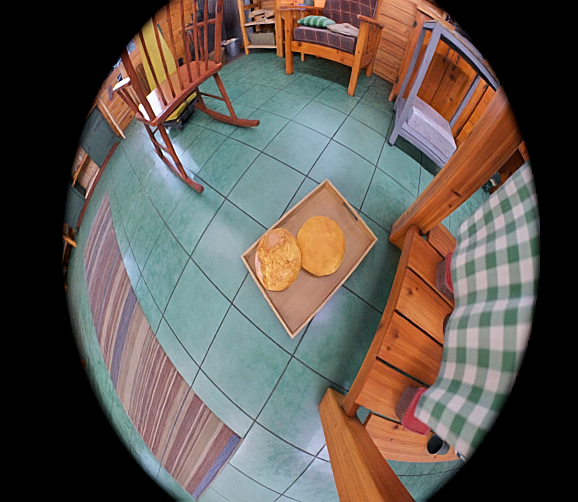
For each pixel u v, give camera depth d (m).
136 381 0.433
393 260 0.670
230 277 0.640
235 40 1.270
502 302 0.062
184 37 0.246
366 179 0.792
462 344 0.099
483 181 0.212
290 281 0.555
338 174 0.794
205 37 0.327
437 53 0.465
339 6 0.686
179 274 0.635
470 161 0.219
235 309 0.605
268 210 0.728
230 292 0.623
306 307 0.608
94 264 0.600
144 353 0.496
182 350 0.538
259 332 0.584
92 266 0.591
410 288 0.422
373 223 0.719
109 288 0.566
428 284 0.431
